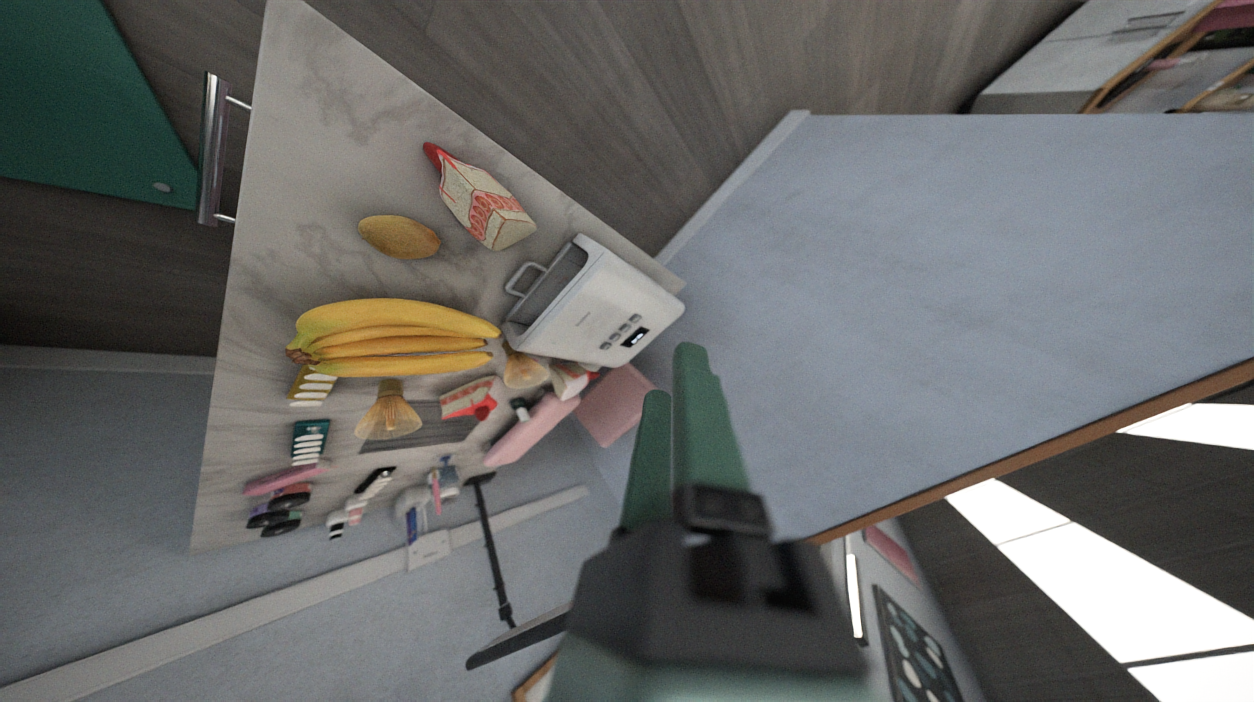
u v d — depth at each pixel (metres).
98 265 0.570
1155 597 1.335
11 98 0.407
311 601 0.517
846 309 0.797
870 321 0.756
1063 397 0.540
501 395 0.492
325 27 0.162
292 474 0.422
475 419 0.570
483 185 0.215
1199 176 0.502
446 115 0.213
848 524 0.687
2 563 0.409
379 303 0.267
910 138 0.791
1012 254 0.622
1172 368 0.479
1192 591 1.282
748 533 0.055
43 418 0.543
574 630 0.068
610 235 0.369
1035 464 2.814
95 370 0.642
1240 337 0.449
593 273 0.298
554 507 0.956
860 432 0.719
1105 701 1.127
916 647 1.352
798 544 0.052
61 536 0.451
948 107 1.460
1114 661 1.217
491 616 0.645
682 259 1.223
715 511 0.056
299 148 0.192
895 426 0.680
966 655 1.555
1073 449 2.704
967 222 0.679
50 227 0.510
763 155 1.067
